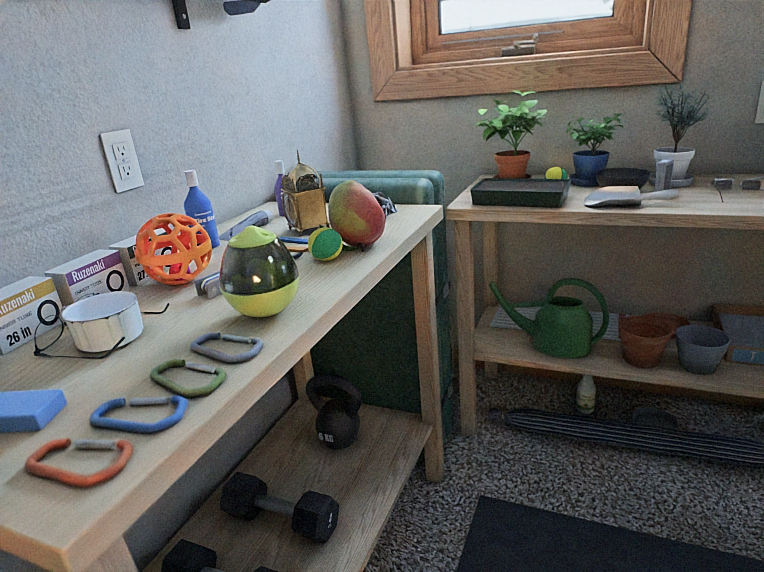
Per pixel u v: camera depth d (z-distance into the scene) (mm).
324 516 1126
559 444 1694
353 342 1590
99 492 469
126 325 718
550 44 1717
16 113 844
